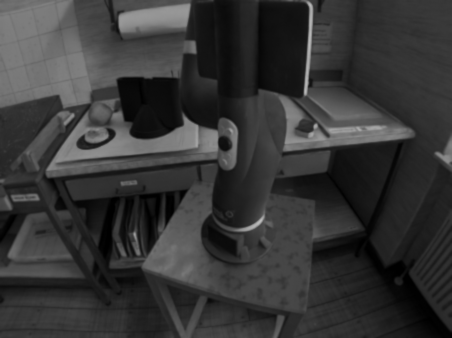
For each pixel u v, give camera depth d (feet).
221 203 1.920
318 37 4.695
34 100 4.309
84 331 3.810
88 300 4.338
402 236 3.962
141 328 3.947
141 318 4.109
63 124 3.585
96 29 4.104
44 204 2.853
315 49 4.825
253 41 1.351
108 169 2.898
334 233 4.508
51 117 4.109
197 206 2.636
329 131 3.138
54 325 3.820
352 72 5.091
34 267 3.956
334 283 4.485
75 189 3.048
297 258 2.053
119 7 3.969
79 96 4.692
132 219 4.205
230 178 1.784
